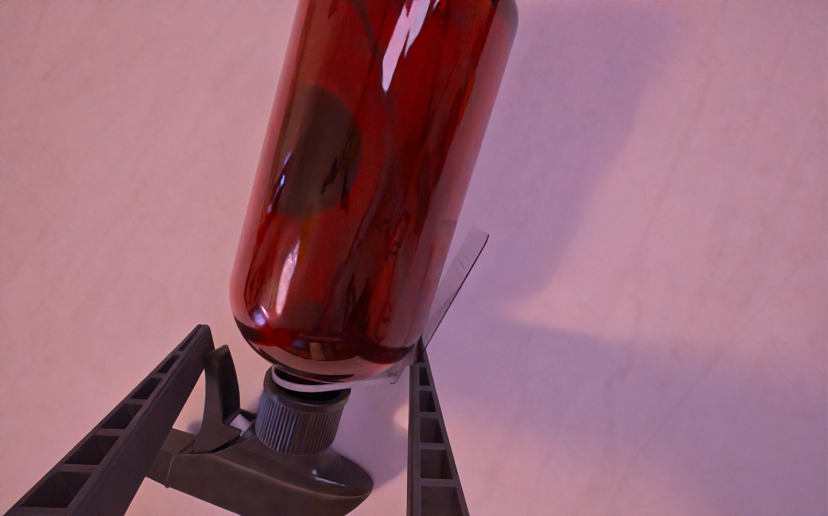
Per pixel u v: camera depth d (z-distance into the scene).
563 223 0.199
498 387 0.184
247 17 0.232
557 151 0.207
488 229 0.200
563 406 0.182
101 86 0.226
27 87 0.228
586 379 0.184
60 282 0.203
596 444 0.178
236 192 0.210
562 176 0.204
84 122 0.222
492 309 0.192
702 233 0.195
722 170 0.202
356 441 0.182
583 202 0.201
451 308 0.193
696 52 0.216
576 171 0.205
